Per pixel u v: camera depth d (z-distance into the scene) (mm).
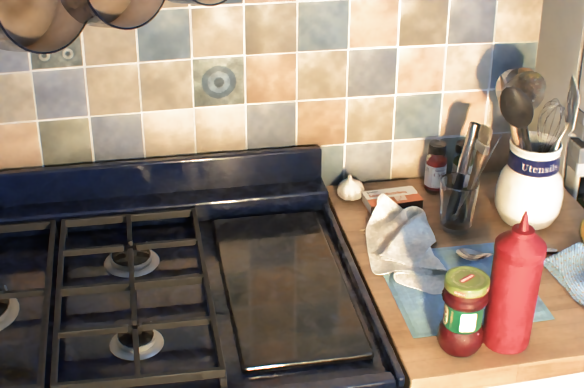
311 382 1342
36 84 1669
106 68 1681
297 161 1818
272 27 1707
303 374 1382
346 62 1771
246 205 1784
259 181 1823
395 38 1766
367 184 1896
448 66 1816
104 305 1534
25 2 1481
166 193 1792
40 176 1725
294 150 1809
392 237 1698
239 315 1489
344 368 1396
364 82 1797
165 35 1674
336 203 1823
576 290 1536
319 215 1812
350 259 1634
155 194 1788
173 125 1763
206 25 1681
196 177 1792
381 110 1835
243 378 1372
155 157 1788
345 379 1348
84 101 1704
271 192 1799
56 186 1742
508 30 1802
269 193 1795
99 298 1552
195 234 1683
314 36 1731
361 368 1396
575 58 1832
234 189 1809
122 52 1673
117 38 1659
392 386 1350
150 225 1765
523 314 1361
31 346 1429
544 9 1953
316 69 1765
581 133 1839
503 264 1330
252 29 1701
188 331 1475
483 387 1384
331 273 1601
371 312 1493
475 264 1626
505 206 1723
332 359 1395
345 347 1416
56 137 1727
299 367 1390
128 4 1532
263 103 1780
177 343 1446
